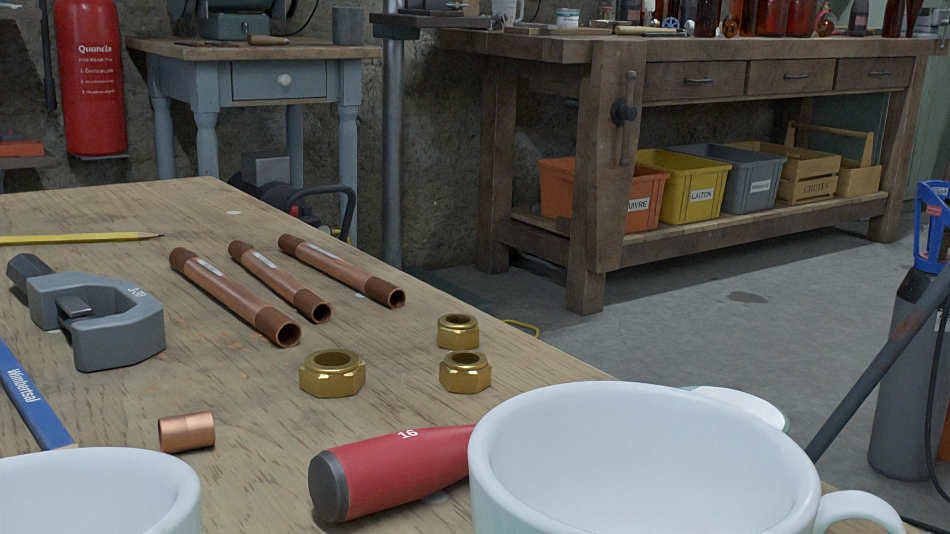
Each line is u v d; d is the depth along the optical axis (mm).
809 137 4481
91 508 274
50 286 525
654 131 3841
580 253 2881
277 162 2449
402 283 636
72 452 276
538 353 520
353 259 688
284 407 442
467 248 3407
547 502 313
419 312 580
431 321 565
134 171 2604
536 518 236
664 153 3515
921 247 3911
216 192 891
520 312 2935
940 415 1930
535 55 2685
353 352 473
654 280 3319
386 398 456
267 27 2464
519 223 3365
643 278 3338
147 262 662
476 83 3227
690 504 312
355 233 2567
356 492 334
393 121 2881
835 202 3662
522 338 542
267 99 2330
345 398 455
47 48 2288
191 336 527
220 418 429
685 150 3661
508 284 3213
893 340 1614
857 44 3431
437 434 366
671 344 2709
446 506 362
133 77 2535
